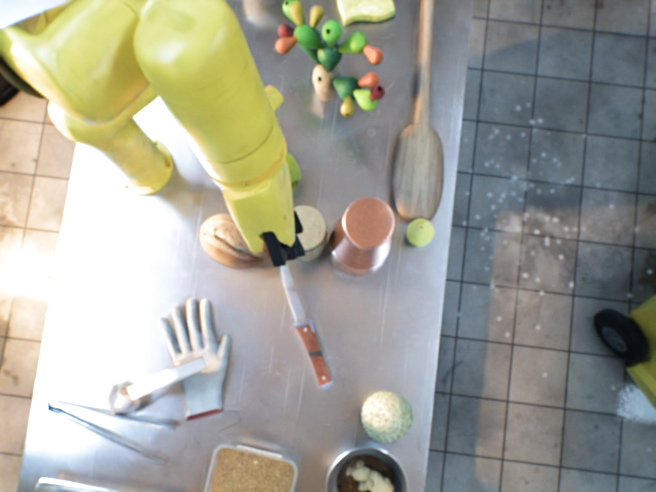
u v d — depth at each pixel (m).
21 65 0.383
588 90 1.958
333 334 1.065
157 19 0.352
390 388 1.054
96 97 0.382
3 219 1.937
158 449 1.048
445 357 1.870
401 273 1.076
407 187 1.060
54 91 0.379
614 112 1.948
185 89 0.356
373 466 1.026
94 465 1.046
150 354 1.066
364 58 1.120
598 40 1.976
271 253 0.534
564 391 1.854
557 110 1.952
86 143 0.830
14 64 0.392
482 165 1.935
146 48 0.347
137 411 1.055
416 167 1.065
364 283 1.075
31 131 1.968
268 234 0.518
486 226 1.913
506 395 1.855
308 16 1.131
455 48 1.120
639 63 1.965
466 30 1.124
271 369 1.060
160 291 1.078
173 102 0.372
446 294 1.892
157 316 1.073
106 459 1.047
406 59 1.119
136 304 1.076
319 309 1.071
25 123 1.972
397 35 1.124
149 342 1.068
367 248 0.843
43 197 1.943
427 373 1.056
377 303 1.070
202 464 1.044
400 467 0.983
